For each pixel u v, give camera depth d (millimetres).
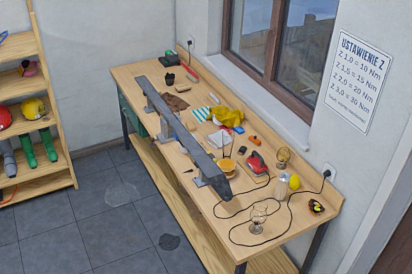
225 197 1810
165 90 2811
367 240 1765
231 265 2438
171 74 2811
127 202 3101
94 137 3502
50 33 2720
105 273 2560
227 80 2583
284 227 1815
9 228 2825
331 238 2040
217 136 2352
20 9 2499
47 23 2662
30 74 2584
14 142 3105
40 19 2617
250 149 2285
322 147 1906
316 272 2274
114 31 2974
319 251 2184
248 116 2475
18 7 2483
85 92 3176
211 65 2740
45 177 3164
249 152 2262
